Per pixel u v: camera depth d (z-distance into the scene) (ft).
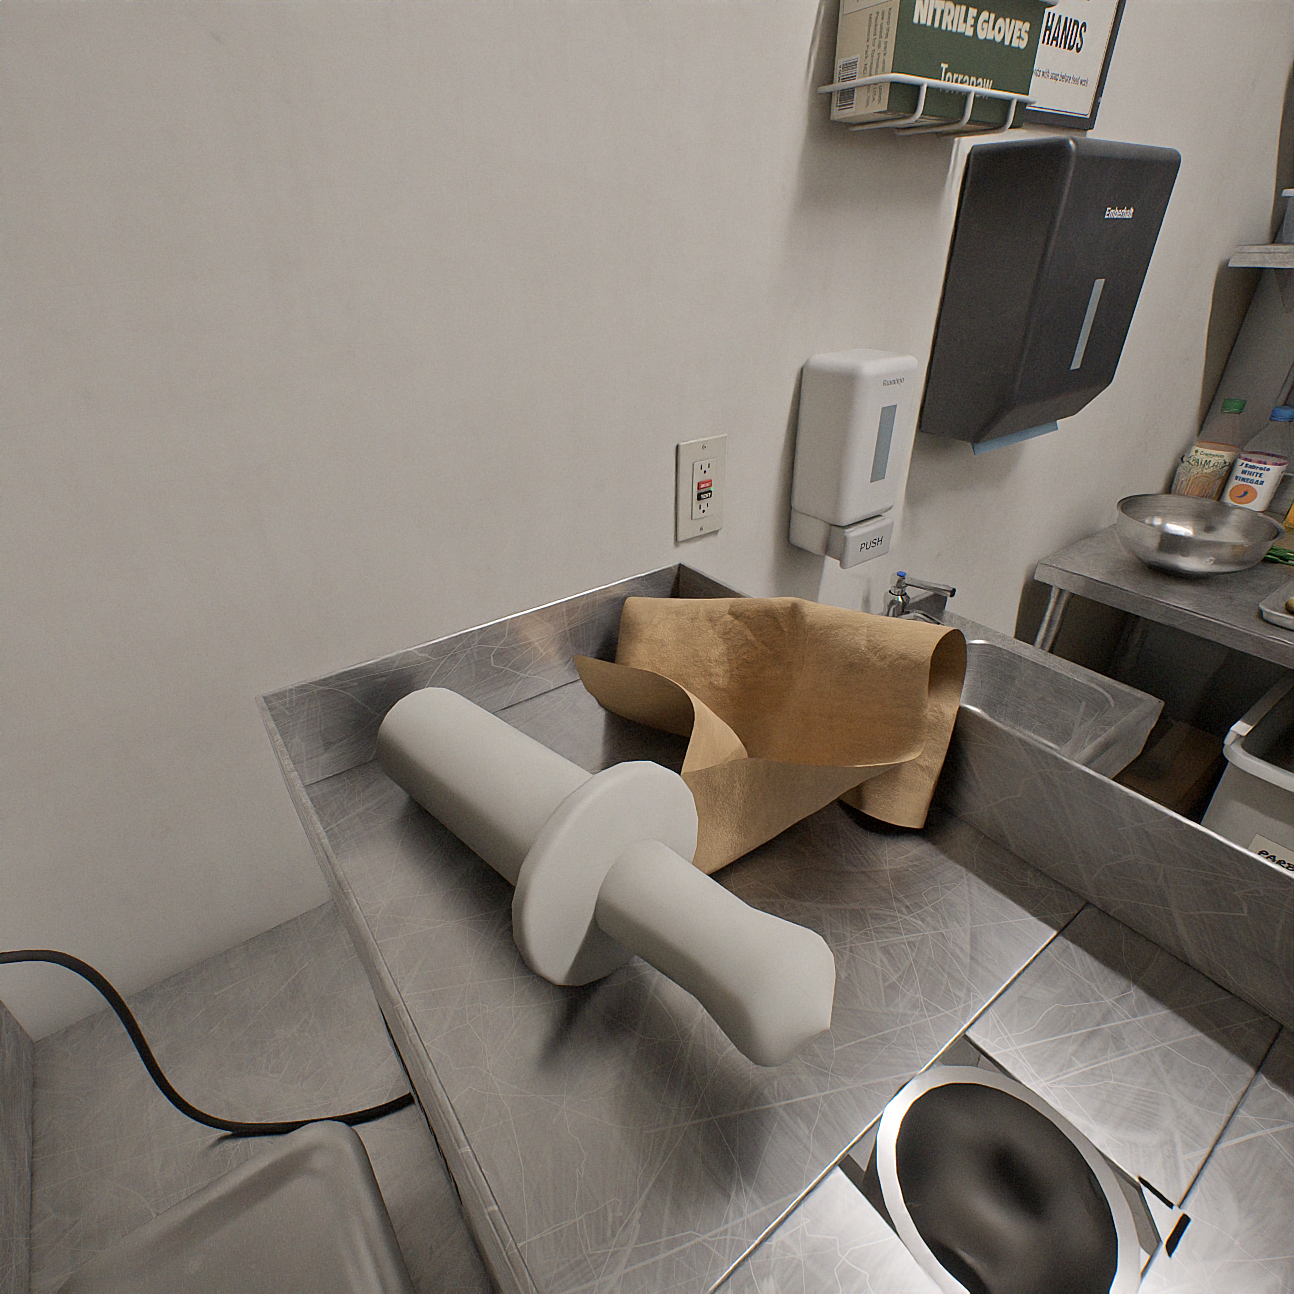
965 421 3.081
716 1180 0.638
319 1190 1.415
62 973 1.932
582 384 2.155
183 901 2.059
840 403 2.563
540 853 0.689
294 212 1.557
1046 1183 0.705
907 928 0.866
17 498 1.473
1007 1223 0.773
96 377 1.470
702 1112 0.687
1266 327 5.079
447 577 2.146
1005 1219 0.775
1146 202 2.889
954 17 2.113
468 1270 1.467
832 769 0.853
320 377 1.720
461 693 1.203
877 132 2.444
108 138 1.340
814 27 2.136
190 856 2.016
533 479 2.187
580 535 2.381
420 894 0.917
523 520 2.225
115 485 1.563
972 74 2.246
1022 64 2.365
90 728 1.729
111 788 1.814
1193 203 4.018
